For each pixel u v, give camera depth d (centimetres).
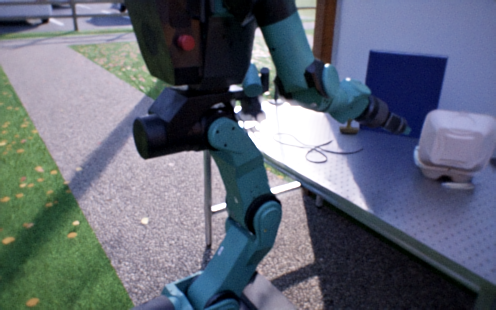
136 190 275.0
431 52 175.4
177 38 93.4
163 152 107.1
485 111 161.2
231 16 95.9
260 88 146.6
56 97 482.6
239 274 138.4
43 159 317.5
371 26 198.8
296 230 233.4
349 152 149.3
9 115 419.3
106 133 374.0
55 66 647.1
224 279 135.3
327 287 190.5
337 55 221.2
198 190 275.9
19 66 644.2
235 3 83.3
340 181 129.1
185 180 289.2
